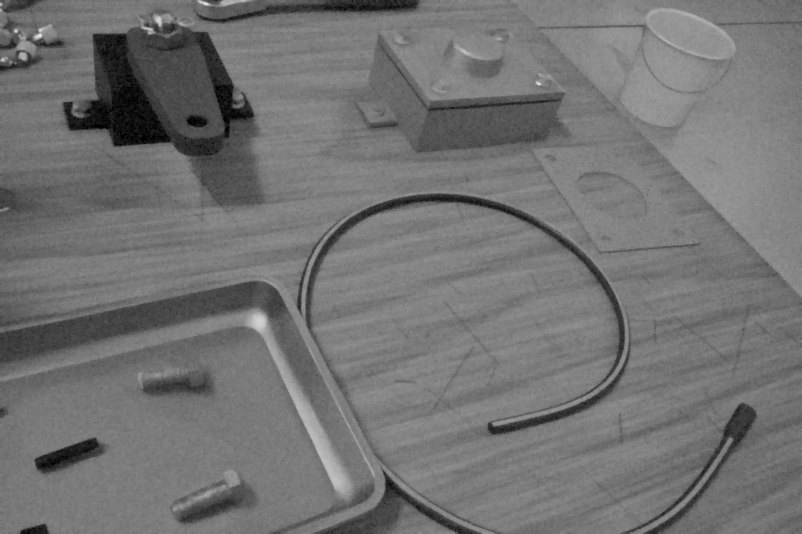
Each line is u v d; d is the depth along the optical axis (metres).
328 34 0.618
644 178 0.571
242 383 0.366
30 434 0.324
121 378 0.353
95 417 0.336
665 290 0.488
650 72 2.292
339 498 0.335
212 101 0.432
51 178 0.434
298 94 0.549
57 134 0.461
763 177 2.310
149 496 0.317
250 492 0.328
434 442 0.368
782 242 2.089
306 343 0.365
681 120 2.393
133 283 0.395
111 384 0.349
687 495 0.373
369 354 0.397
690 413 0.419
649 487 0.378
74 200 0.427
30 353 0.344
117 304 0.356
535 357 0.422
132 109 0.452
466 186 0.517
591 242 0.505
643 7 3.024
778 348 0.473
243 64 0.560
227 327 0.387
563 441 0.386
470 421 0.382
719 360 0.454
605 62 2.611
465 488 0.355
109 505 0.310
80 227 0.414
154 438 0.335
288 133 0.514
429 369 0.399
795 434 0.425
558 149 0.572
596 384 0.418
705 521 0.372
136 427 0.337
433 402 0.385
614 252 0.503
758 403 0.436
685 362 0.446
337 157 0.508
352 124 0.538
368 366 0.392
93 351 0.358
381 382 0.386
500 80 0.542
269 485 0.332
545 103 0.552
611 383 0.414
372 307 0.421
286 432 0.352
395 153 0.525
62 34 0.535
